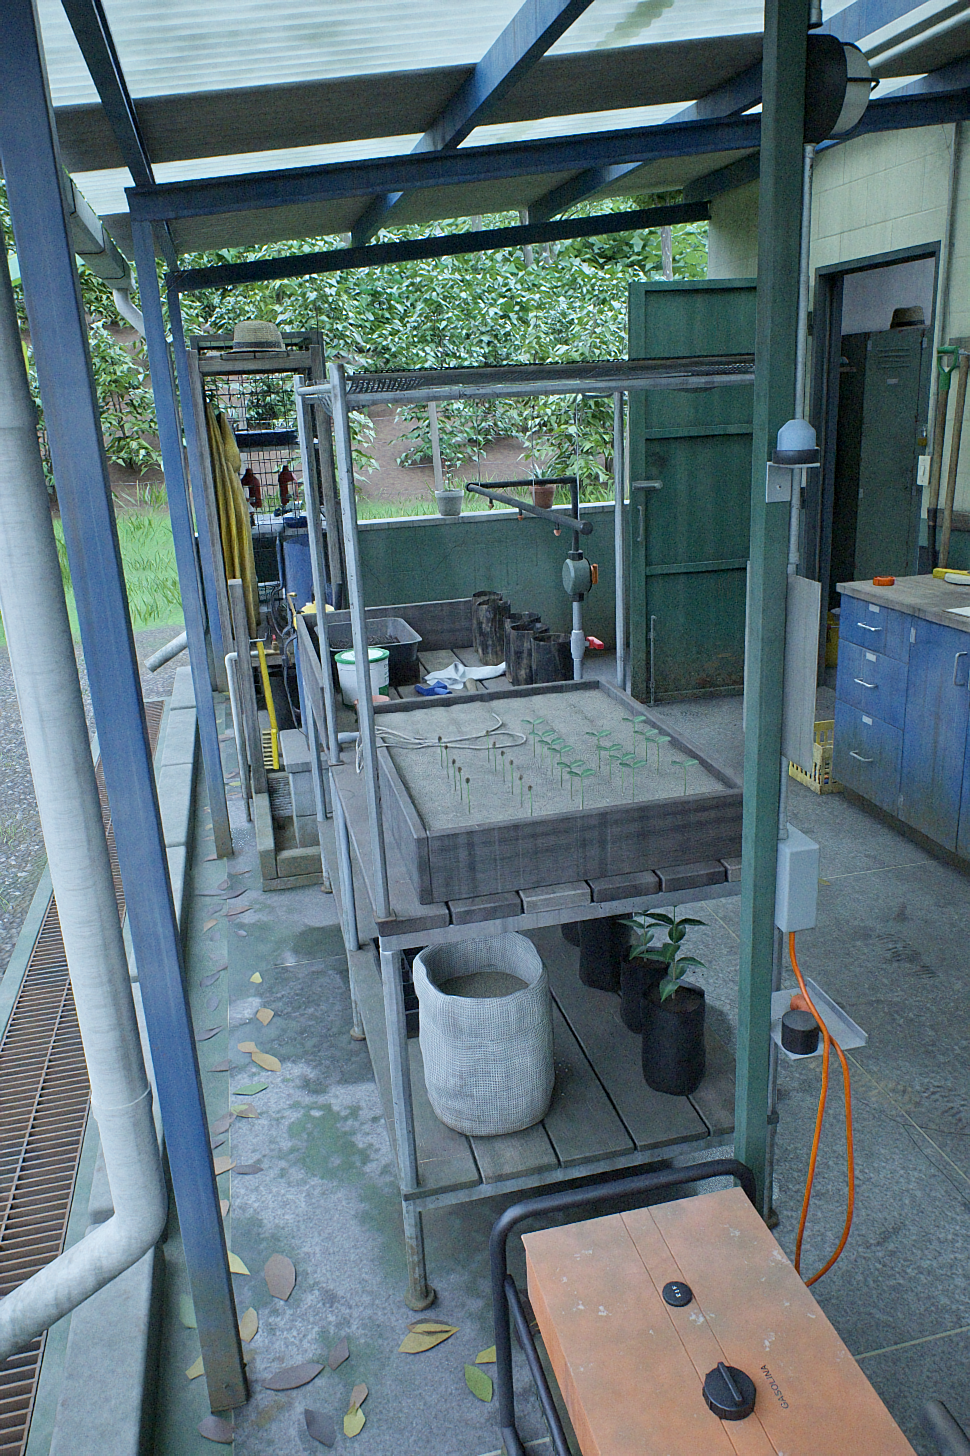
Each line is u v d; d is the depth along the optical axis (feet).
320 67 8.924
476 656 11.119
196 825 13.988
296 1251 6.934
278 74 9.042
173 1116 5.284
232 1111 8.320
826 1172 7.382
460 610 11.388
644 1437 4.114
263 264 18.424
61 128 9.642
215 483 13.994
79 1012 5.044
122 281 16.926
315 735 11.357
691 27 9.496
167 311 46.937
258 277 18.324
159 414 11.391
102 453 4.398
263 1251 6.948
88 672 4.582
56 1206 7.471
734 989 9.630
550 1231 5.135
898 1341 6.077
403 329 67.935
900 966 9.863
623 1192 5.279
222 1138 8.039
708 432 16.914
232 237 17.630
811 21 4.237
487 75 9.275
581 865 5.973
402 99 10.452
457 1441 5.630
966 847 11.189
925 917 10.712
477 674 10.261
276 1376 6.049
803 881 5.263
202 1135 5.352
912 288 19.943
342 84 9.624
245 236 17.864
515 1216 5.170
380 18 8.011
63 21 7.010
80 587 4.475
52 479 41.691
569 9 7.281
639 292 16.095
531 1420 5.724
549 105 11.696
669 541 17.415
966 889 11.237
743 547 17.677
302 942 10.843
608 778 6.608
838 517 20.864
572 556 8.355
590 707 8.031
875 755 12.654
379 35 8.310
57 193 4.052
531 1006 6.373
